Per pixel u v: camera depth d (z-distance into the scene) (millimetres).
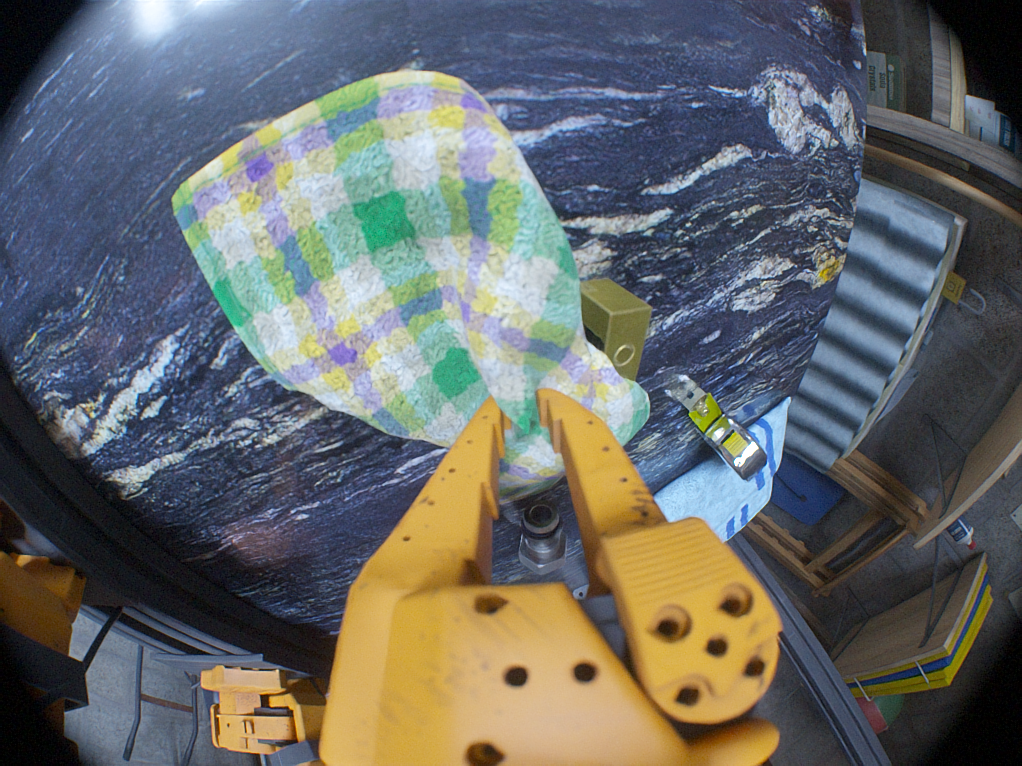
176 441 97
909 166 253
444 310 101
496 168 63
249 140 55
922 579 430
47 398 58
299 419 114
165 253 64
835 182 130
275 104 56
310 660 218
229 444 108
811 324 210
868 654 436
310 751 121
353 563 182
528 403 94
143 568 105
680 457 241
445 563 55
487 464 78
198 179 55
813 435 585
